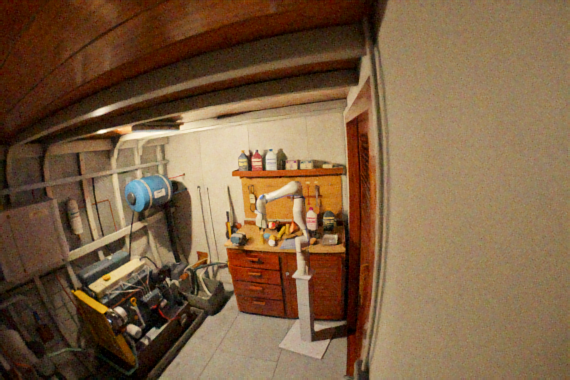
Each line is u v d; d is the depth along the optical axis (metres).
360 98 0.593
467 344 0.076
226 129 2.531
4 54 0.169
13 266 0.604
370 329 0.360
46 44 0.212
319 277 1.851
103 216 1.684
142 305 1.400
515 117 0.069
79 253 1.282
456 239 0.121
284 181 2.408
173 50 0.386
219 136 2.551
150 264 2.130
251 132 2.475
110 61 0.353
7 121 0.457
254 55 0.408
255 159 2.347
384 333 0.290
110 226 1.742
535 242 0.051
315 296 1.863
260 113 1.522
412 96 0.211
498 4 0.065
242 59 0.413
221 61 0.421
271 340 1.646
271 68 0.439
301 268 1.590
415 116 0.208
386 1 0.245
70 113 0.538
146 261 2.090
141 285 1.468
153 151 2.506
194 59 0.433
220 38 0.379
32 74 0.270
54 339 0.732
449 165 0.139
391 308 0.273
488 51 0.082
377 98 0.348
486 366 0.052
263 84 0.746
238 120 1.555
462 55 0.107
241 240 2.017
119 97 0.481
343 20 0.362
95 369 0.868
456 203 0.126
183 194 2.685
